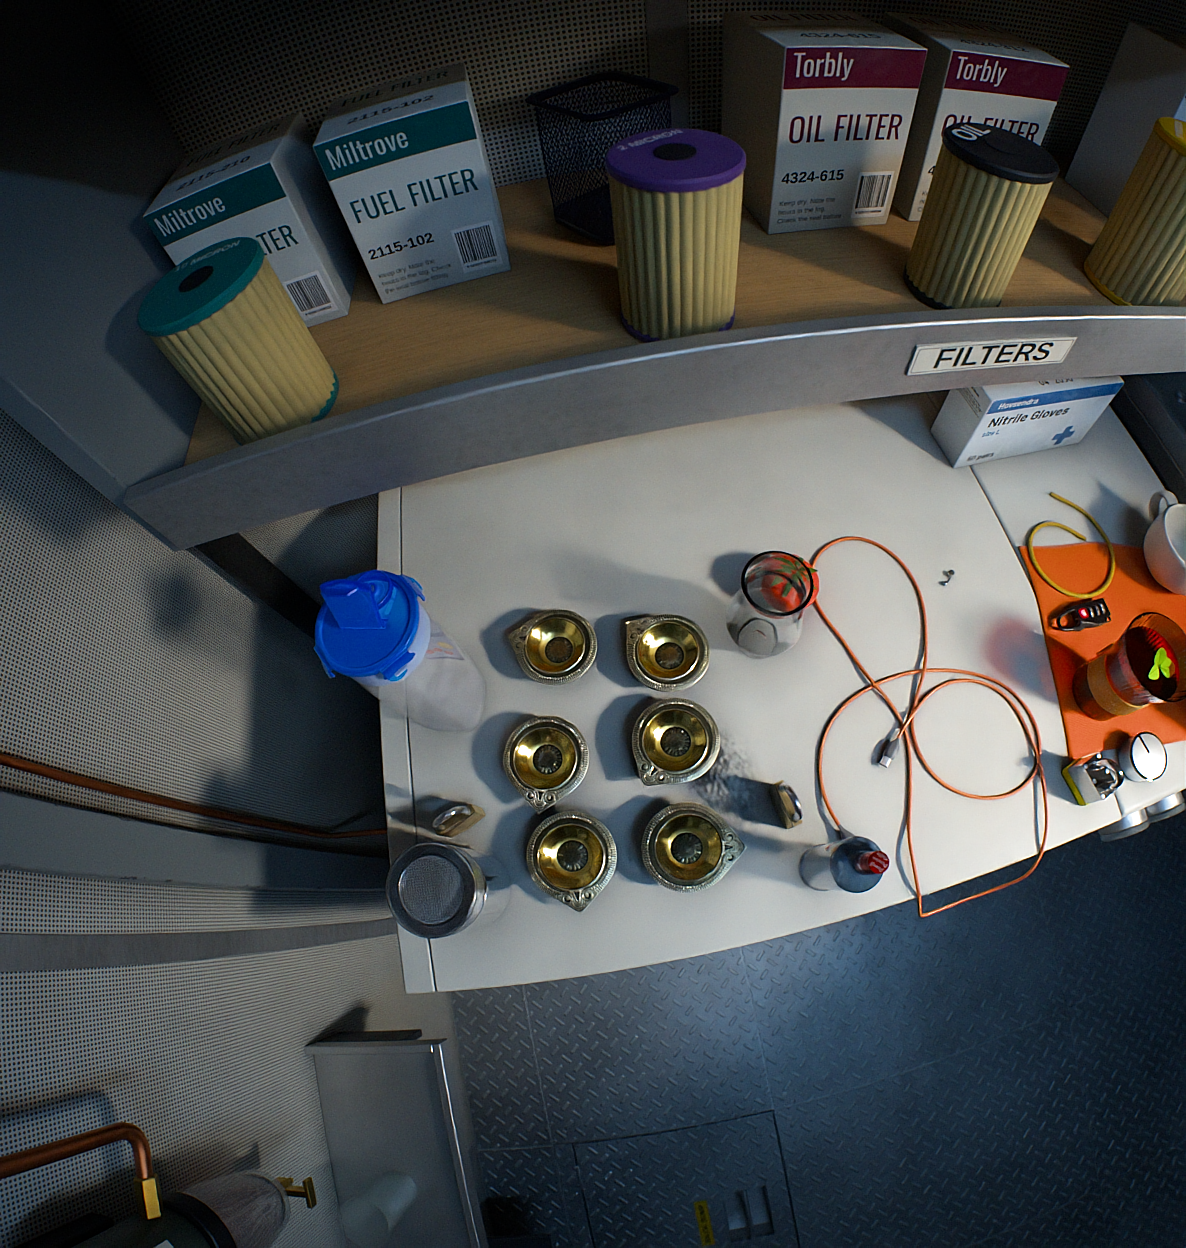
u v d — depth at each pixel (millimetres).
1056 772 481
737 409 315
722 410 314
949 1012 1094
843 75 268
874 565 588
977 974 1119
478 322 356
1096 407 564
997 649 537
